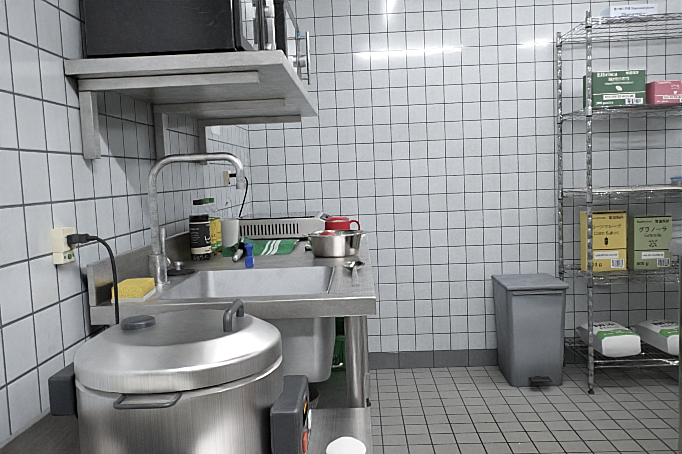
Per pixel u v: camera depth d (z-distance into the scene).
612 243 3.074
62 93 1.247
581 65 3.271
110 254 1.197
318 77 3.323
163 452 0.863
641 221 3.058
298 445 0.938
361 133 3.342
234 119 2.279
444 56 3.291
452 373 3.333
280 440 0.937
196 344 0.902
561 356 3.056
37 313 1.118
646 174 3.310
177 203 2.000
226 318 0.954
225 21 1.282
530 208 3.347
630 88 2.889
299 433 0.938
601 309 3.382
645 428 2.550
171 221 1.929
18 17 1.095
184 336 0.934
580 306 3.385
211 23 1.283
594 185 3.324
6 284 1.025
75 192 1.286
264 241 2.263
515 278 3.207
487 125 3.315
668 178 3.308
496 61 3.284
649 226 3.058
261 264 1.800
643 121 3.286
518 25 3.264
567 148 3.312
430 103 3.315
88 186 1.348
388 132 3.336
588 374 2.961
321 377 1.344
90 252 1.345
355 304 1.265
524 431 2.567
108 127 1.470
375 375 3.353
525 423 2.646
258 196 3.391
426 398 2.983
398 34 3.289
